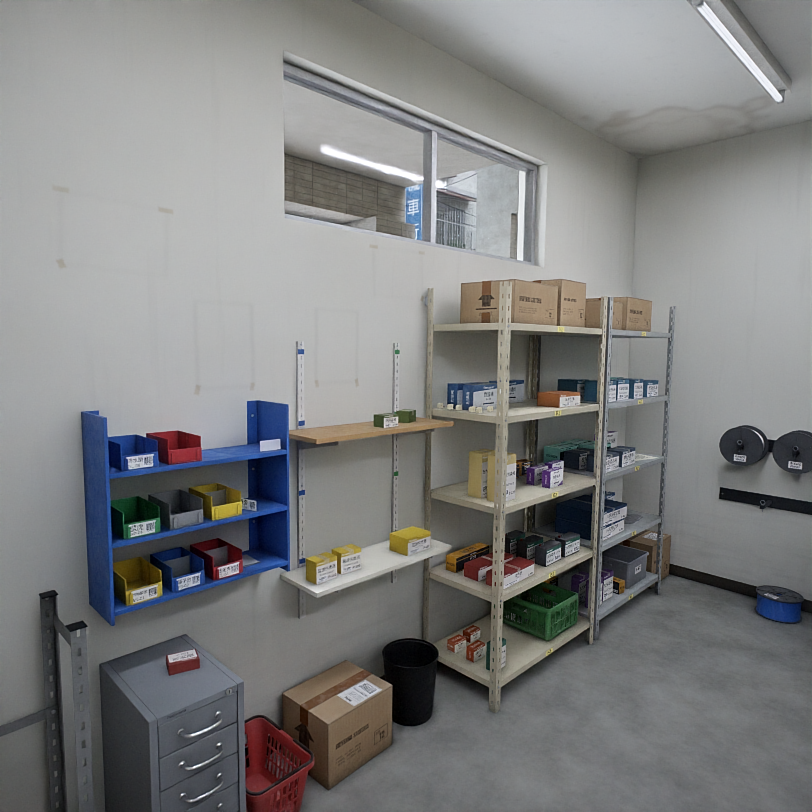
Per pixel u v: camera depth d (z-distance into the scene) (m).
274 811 1.920
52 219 1.650
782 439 3.532
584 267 3.780
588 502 3.509
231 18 1.977
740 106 3.287
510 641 2.969
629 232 4.195
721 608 3.669
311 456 2.352
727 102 3.236
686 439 4.084
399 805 2.064
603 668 2.965
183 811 1.635
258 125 2.077
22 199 1.597
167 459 1.757
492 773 2.224
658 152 4.068
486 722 2.527
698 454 4.033
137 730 1.612
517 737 2.432
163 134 1.848
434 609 2.970
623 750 2.360
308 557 2.379
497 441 2.494
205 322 1.993
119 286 1.790
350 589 2.555
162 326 1.891
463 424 3.023
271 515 2.127
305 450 2.329
